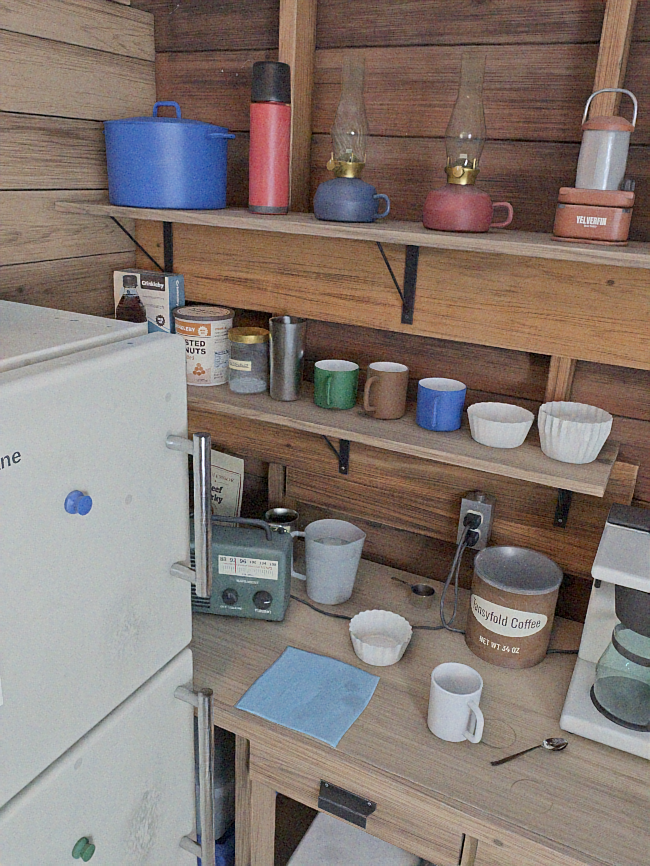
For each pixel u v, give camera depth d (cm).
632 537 115.5
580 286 128.4
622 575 104.9
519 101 132.2
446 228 117.6
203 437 86.7
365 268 146.1
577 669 126.6
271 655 132.4
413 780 106.6
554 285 130.4
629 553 110.4
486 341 139.1
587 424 117.5
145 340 85.4
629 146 126.4
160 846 108.4
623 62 118.1
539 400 146.8
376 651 128.5
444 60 136.0
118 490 83.4
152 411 86.1
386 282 144.9
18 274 142.6
